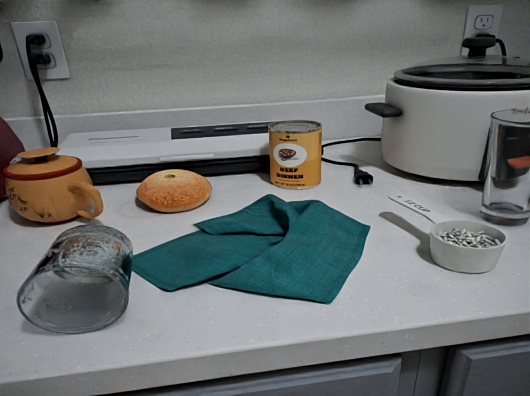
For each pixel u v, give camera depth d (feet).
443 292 1.396
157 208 1.999
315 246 1.529
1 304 1.418
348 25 2.823
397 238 1.731
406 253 1.623
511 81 1.927
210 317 1.318
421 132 2.137
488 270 1.486
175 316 1.329
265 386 1.300
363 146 2.924
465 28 2.937
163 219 1.968
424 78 2.080
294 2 2.707
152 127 2.873
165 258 1.639
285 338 1.223
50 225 1.953
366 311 1.320
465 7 2.885
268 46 2.807
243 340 1.221
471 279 1.457
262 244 1.711
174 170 2.139
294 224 1.641
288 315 1.313
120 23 2.613
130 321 1.315
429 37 2.943
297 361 1.250
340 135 3.113
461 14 2.903
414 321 1.272
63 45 2.621
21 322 1.330
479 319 1.286
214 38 2.733
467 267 1.469
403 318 1.285
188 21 2.665
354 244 1.678
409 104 2.135
